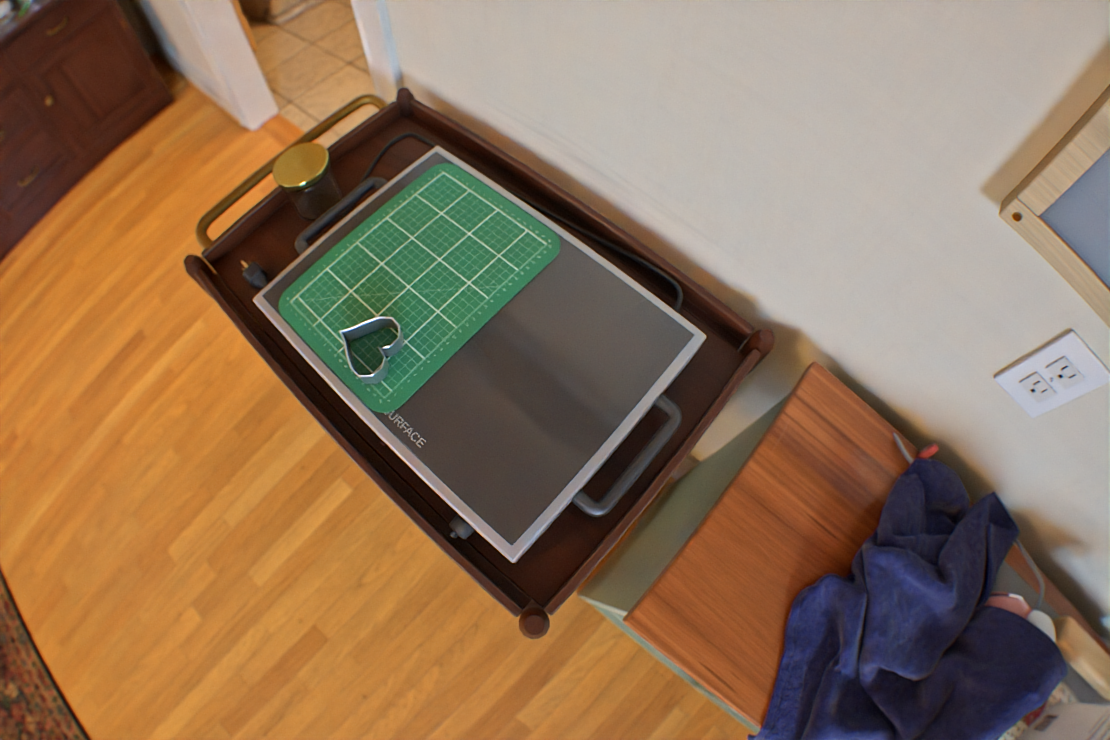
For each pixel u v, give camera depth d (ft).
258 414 4.561
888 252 1.450
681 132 1.745
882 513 1.607
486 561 1.792
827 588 1.547
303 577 4.023
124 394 4.618
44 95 4.602
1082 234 0.844
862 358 1.869
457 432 1.793
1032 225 0.937
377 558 4.107
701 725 3.576
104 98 5.414
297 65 6.533
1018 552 1.594
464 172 2.218
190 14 4.282
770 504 1.716
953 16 0.810
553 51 1.848
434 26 2.182
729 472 2.201
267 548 4.104
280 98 6.244
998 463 1.596
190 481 4.302
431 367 1.873
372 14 2.342
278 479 4.337
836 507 1.705
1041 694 0.991
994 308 1.248
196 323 4.925
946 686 1.276
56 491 4.191
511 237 2.083
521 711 3.651
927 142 1.097
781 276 1.912
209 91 6.068
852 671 1.435
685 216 2.072
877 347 1.766
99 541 4.030
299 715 3.570
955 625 1.363
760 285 2.040
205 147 5.937
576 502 1.748
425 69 2.518
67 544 3.991
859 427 1.818
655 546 2.506
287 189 2.088
